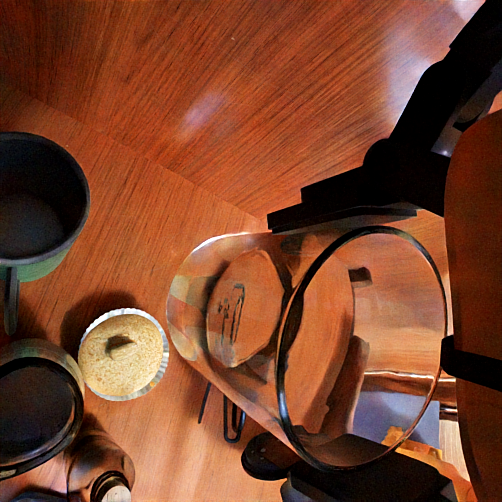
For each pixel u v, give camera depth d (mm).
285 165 302
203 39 211
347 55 197
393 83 206
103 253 298
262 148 290
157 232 328
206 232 357
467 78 70
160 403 293
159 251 325
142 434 278
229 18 194
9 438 156
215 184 356
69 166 213
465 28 71
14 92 286
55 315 266
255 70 223
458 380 57
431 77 74
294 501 255
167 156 332
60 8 210
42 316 261
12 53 253
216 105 259
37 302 262
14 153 210
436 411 766
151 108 278
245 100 248
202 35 208
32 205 269
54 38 231
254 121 265
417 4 161
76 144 307
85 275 286
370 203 87
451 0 158
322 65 208
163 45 221
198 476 293
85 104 291
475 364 51
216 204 372
